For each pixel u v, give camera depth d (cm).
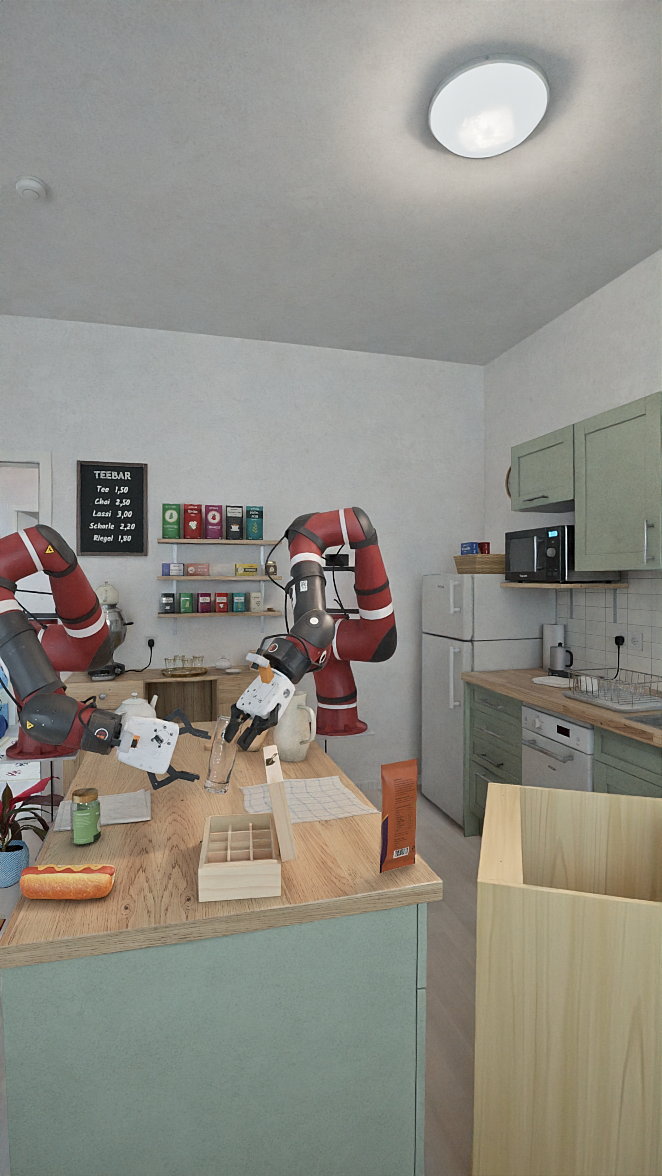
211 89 173.3
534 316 329.6
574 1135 109.5
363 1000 96.8
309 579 153.1
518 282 291.3
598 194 221.8
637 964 106.2
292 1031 93.4
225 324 341.2
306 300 311.7
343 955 95.8
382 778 100.4
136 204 228.8
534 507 301.7
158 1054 87.5
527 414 359.4
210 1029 89.7
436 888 98.2
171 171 209.9
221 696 318.2
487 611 318.9
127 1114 86.3
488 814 148.2
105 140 193.7
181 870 102.0
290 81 170.6
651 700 237.0
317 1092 94.7
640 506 231.3
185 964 88.7
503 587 321.6
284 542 369.7
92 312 323.6
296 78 169.6
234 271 281.3
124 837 115.0
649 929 105.6
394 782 100.5
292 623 371.4
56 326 331.8
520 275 284.4
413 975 99.3
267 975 92.2
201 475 355.2
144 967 87.0
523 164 206.0
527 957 112.2
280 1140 92.9
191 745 179.7
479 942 115.0
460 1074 159.8
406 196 224.8
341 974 95.7
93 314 326.1
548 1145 110.9
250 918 89.4
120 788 142.2
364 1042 96.9
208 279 288.8
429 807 354.7
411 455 393.5
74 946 82.4
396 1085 98.6
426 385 396.4
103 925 85.2
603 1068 107.9
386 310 323.5
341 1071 95.8
